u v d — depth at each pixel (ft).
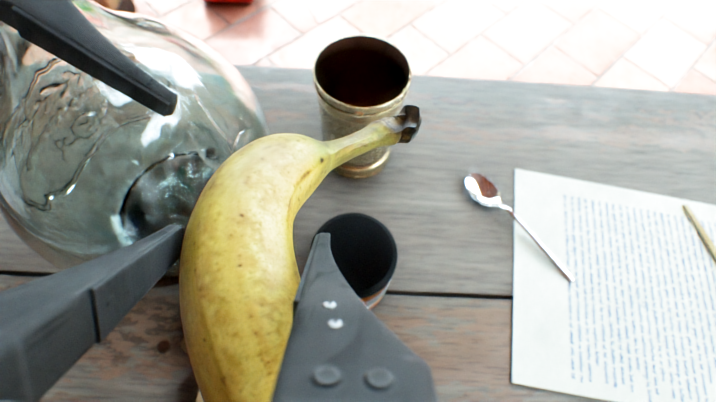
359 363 0.224
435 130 1.487
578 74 5.168
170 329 1.137
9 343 0.228
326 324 0.262
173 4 5.447
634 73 5.225
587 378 1.117
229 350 0.355
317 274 0.338
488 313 1.196
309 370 0.217
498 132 1.495
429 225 1.315
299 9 5.492
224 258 0.390
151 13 5.353
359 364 0.223
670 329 1.187
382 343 0.244
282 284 0.396
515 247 1.287
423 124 1.497
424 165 1.417
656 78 5.216
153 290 1.185
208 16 5.365
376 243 1.004
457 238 1.298
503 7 5.692
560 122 1.530
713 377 1.129
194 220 0.430
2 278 1.179
